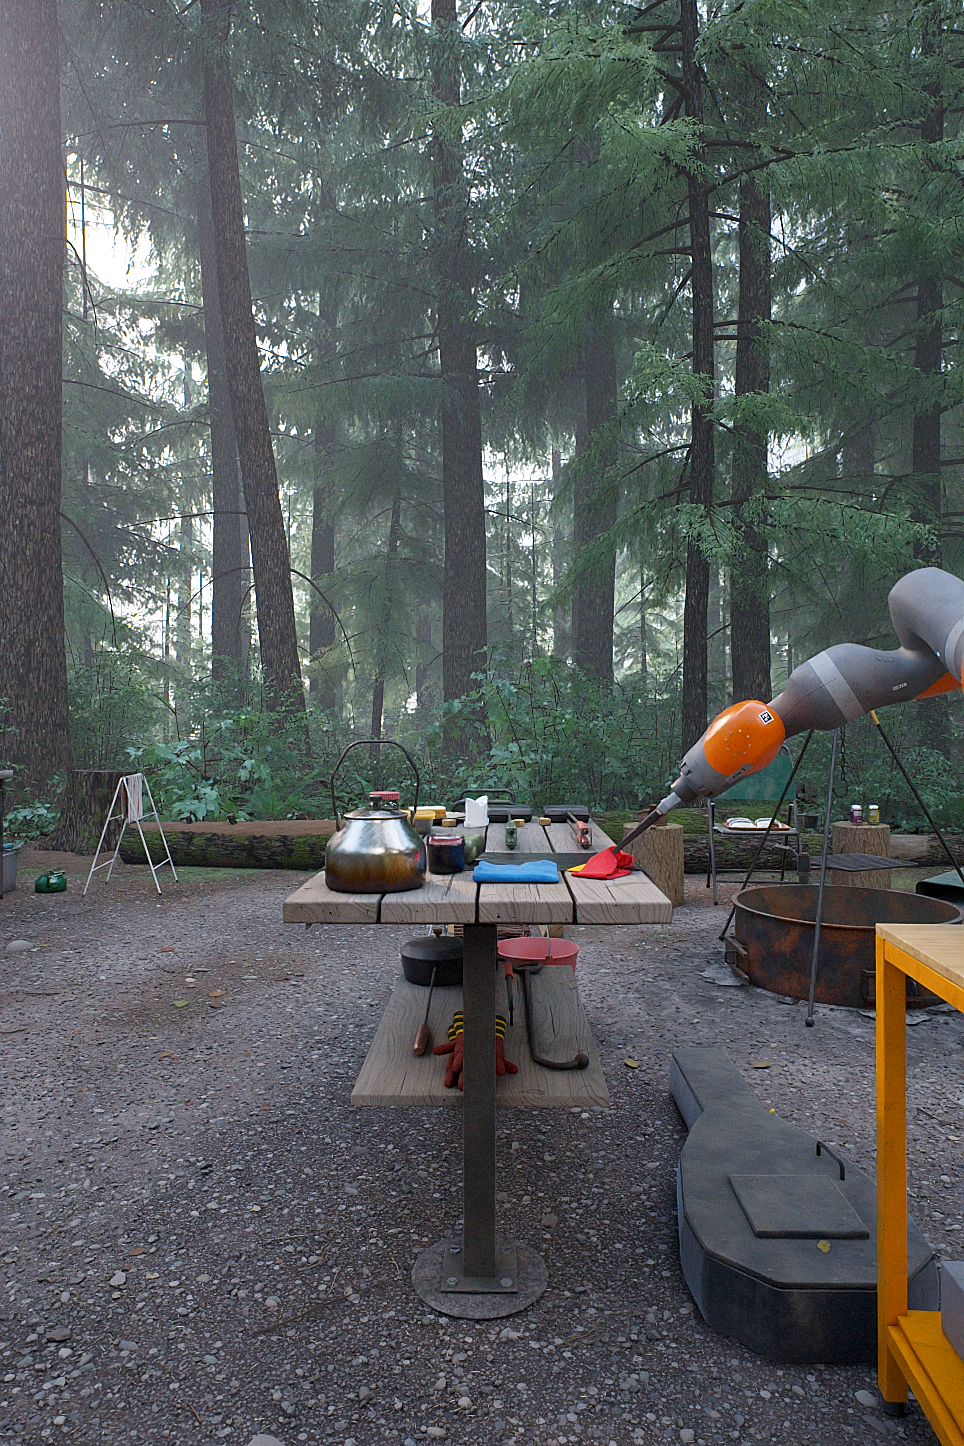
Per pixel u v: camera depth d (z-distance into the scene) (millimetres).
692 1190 1732
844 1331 1434
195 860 6590
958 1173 2057
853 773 9444
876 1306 1436
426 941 2500
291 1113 2386
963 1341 1235
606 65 8709
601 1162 2121
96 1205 1933
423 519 16938
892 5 13534
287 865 6460
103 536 18516
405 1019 2160
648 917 1485
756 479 10219
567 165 10538
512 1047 1971
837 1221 1598
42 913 4945
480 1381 1412
